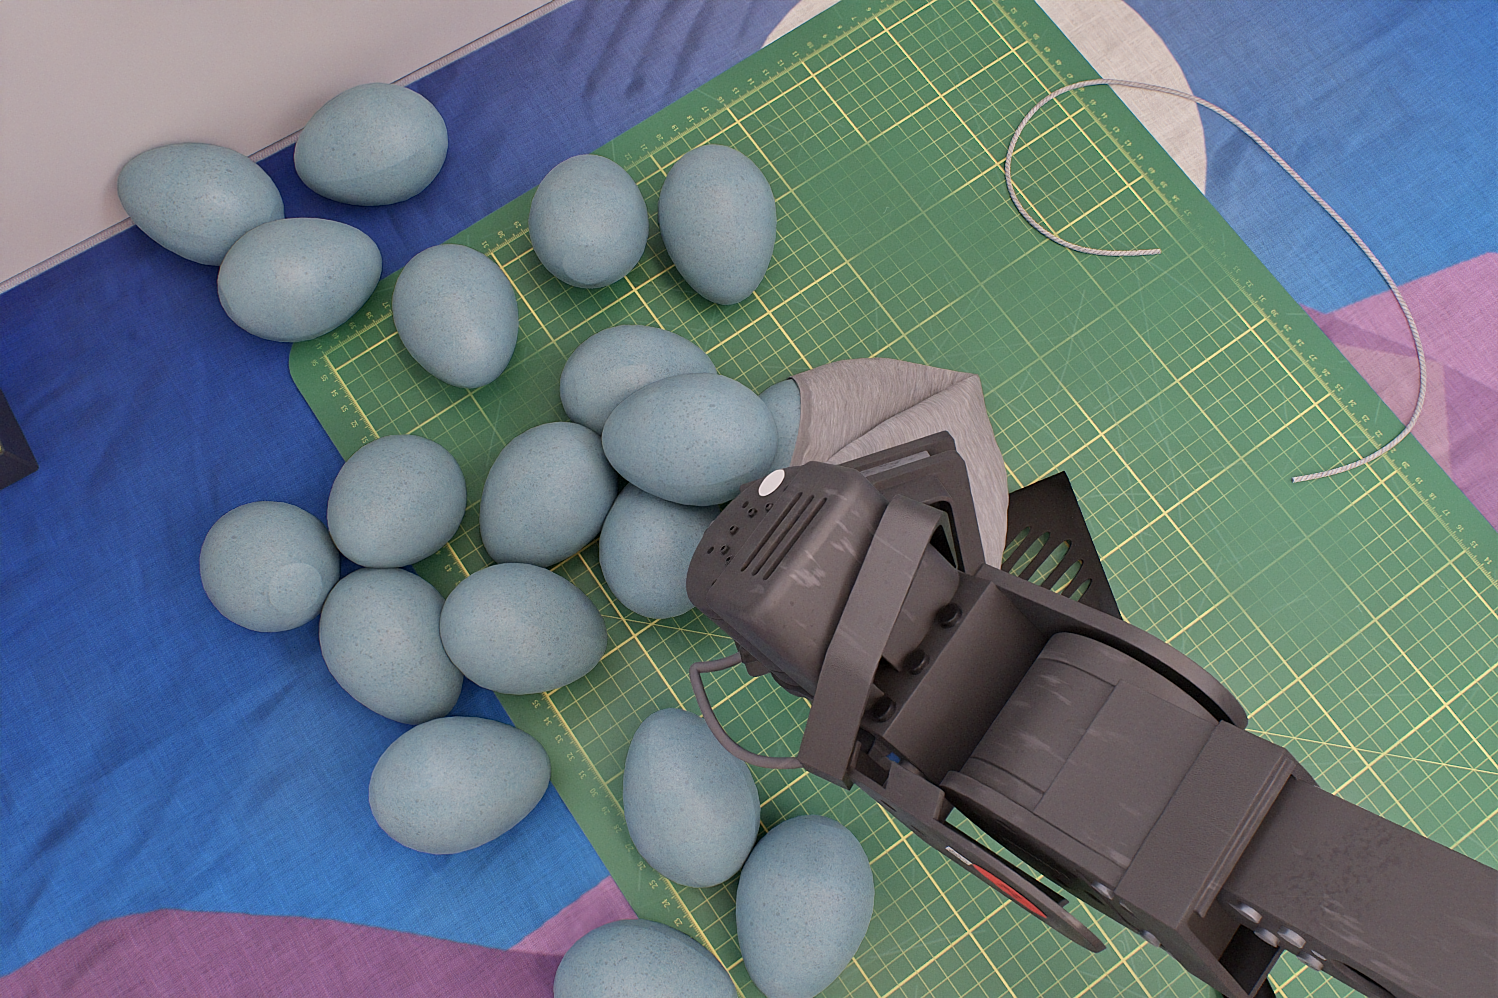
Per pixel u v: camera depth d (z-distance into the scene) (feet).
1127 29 2.250
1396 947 0.861
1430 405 2.071
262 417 2.044
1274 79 2.227
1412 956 0.852
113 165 2.005
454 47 2.213
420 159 2.014
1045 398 2.057
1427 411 2.069
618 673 1.933
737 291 1.993
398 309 1.917
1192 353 2.080
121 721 1.916
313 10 1.952
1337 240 2.147
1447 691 1.940
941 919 1.846
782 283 2.105
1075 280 2.112
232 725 1.916
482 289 1.901
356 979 1.824
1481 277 2.132
